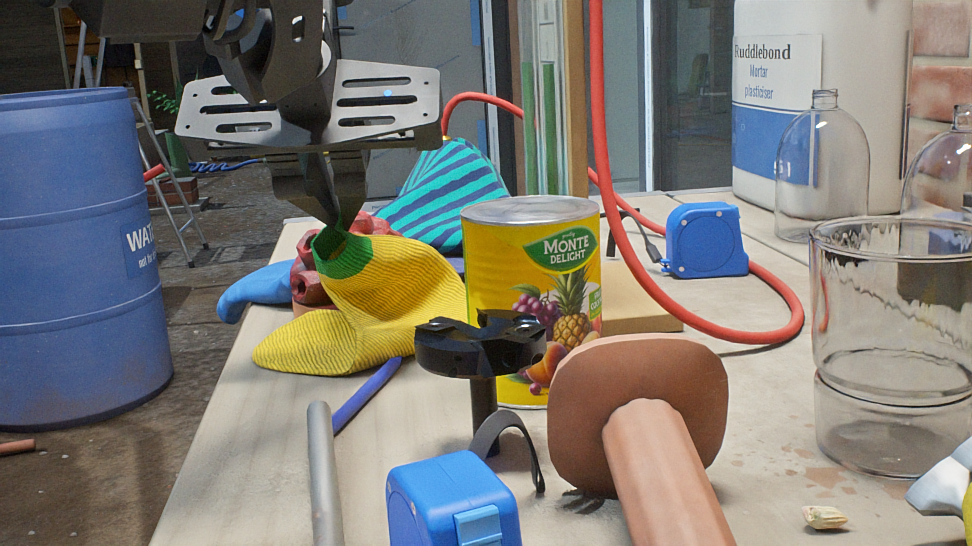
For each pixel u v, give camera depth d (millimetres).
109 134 2334
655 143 2330
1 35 10497
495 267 458
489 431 350
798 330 561
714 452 375
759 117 928
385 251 566
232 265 4112
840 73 835
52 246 2252
